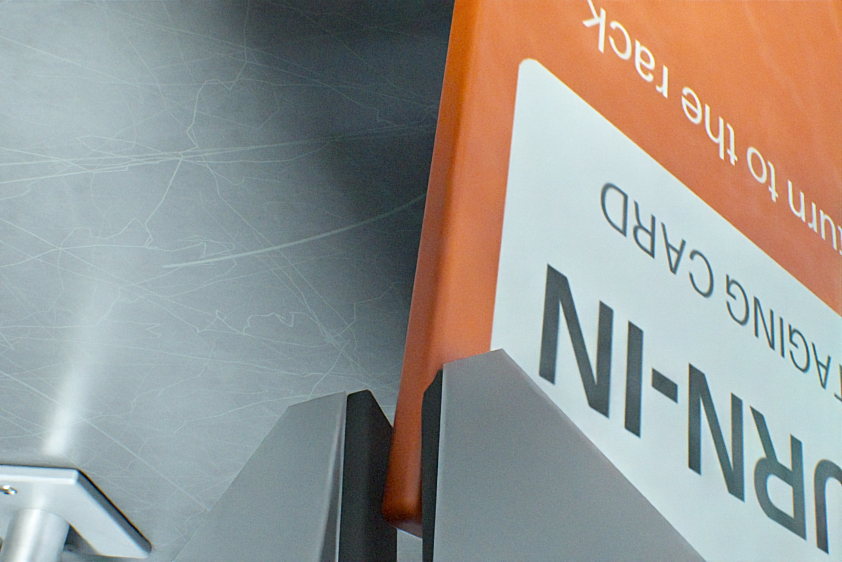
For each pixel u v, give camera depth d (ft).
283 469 0.293
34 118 0.841
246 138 0.831
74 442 1.347
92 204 0.926
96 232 0.960
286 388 1.162
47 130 0.851
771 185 0.476
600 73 0.406
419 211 0.881
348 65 0.754
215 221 0.925
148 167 0.875
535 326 0.338
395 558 0.291
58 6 0.740
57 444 1.359
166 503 1.481
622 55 0.421
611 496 0.246
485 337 0.321
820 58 0.553
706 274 0.417
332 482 0.284
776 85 0.508
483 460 0.269
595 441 0.342
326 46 0.742
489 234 0.336
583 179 0.379
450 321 0.313
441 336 0.309
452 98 0.352
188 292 1.025
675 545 0.229
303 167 0.852
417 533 0.293
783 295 0.454
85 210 0.935
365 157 0.833
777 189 0.479
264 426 1.245
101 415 1.273
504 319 0.329
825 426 0.447
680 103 0.441
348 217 0.899
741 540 0.382
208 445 1.307
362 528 0.277
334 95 0.781
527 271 0.343
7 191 0.925
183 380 1.175
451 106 0.350
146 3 0.729
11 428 1.335
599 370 0.354
